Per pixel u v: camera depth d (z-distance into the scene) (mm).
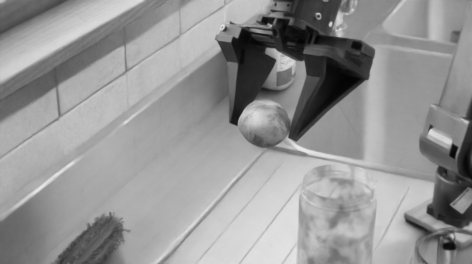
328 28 782
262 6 1544
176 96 1243
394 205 1121
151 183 1160
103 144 1079
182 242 1046
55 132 1016
